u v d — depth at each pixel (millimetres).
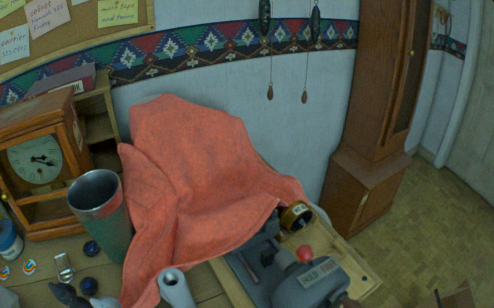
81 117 599
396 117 953
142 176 430
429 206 1432
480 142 1366
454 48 1288
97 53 575
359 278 365
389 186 1209
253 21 728
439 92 1553
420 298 942
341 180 1213
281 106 953
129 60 628
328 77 986
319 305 264
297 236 445
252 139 971
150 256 370
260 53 799
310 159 1198
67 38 504
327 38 883
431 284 988
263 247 421
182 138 484
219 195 497
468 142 1486
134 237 405
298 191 515
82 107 607
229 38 726
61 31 486
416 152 1910
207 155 498
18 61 456
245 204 403
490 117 1226
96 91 479
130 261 380
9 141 306
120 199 356
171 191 429
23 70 473
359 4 859
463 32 1156
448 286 943
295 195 502
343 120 1171
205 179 491
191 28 660
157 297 312
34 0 398
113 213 344
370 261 1181
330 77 992
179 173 442
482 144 1350
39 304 314
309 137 1115
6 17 374
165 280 304
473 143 1434
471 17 1025
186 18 638
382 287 1047
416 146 1843
